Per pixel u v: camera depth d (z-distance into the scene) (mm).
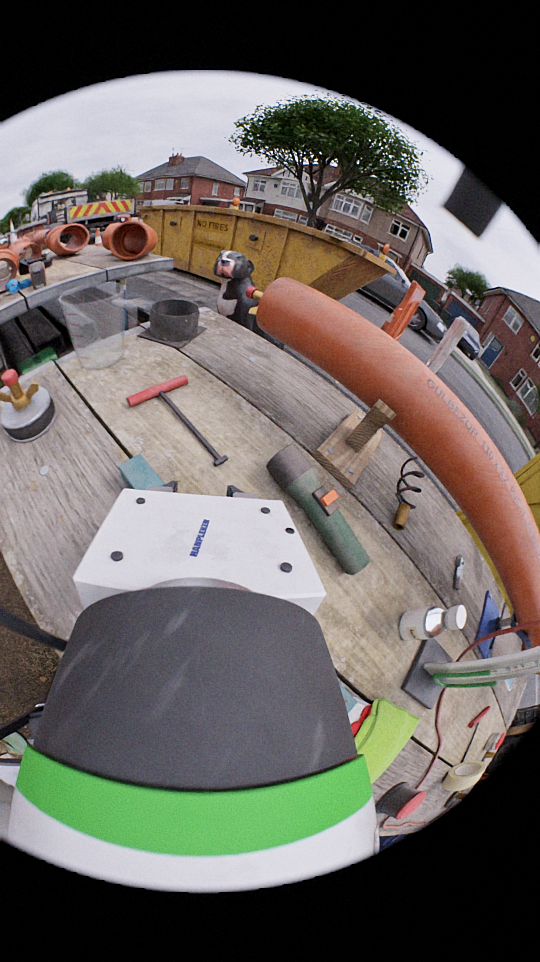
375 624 254
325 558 297
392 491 368
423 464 1380
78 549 268
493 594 271
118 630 52
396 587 282
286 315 297
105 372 424
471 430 187
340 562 280
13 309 380
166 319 440
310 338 293
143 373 430
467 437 191
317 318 272
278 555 120
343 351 269
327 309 263
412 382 223
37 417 311
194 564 111
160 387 390
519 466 2102
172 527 136
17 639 660
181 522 141
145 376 426
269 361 499
